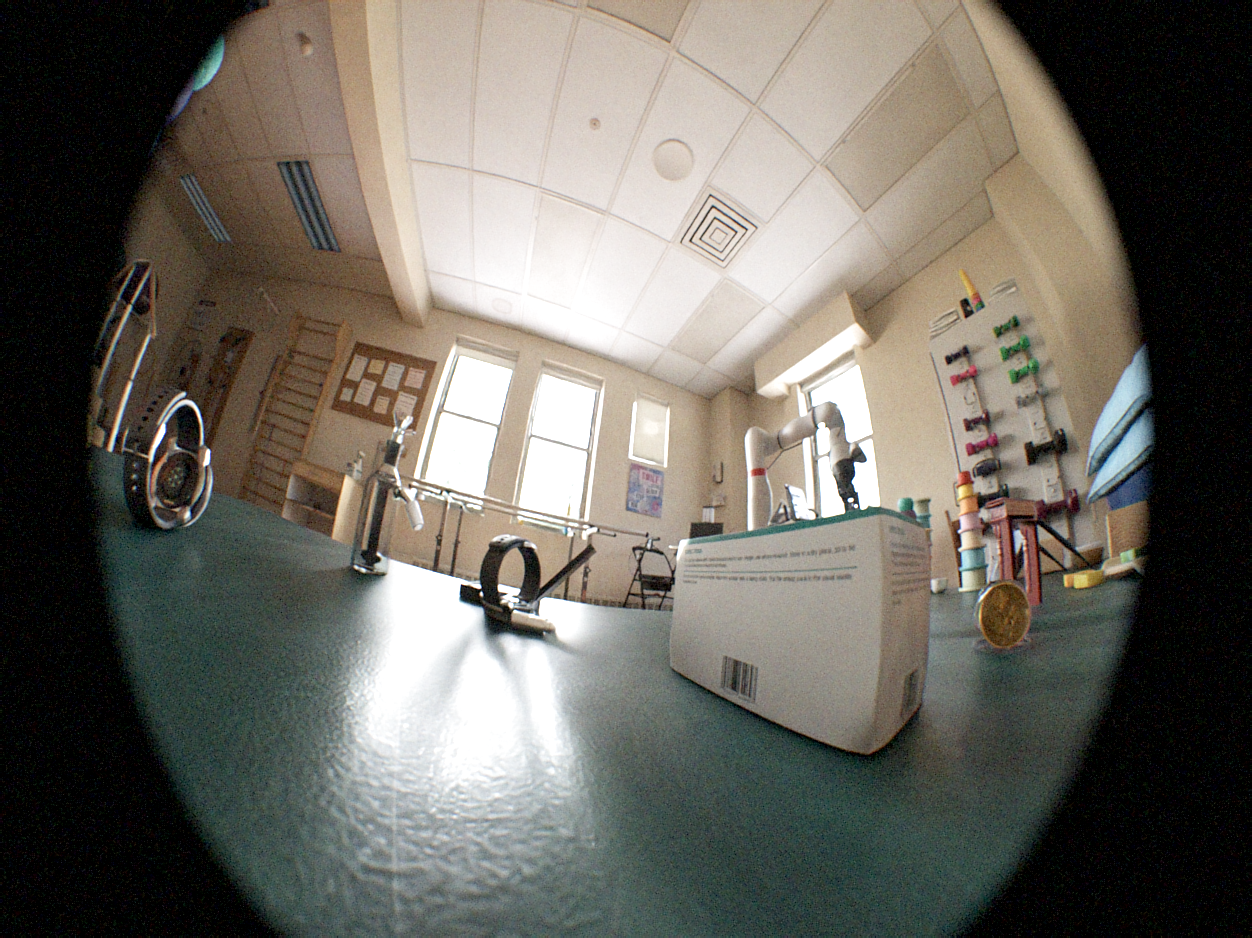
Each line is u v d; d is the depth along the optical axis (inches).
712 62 42.03
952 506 55.21
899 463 75.65
